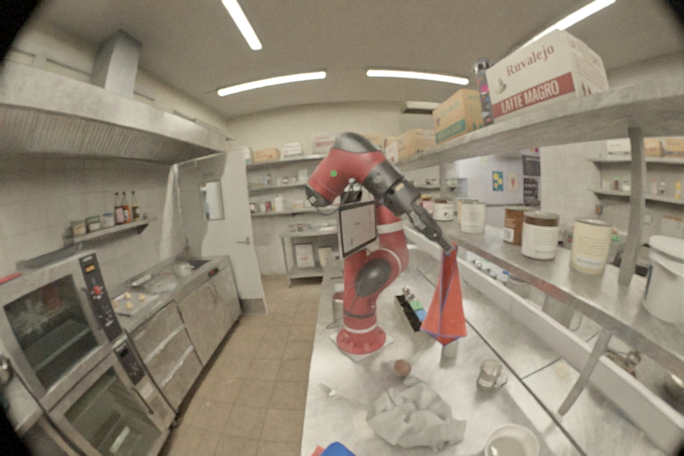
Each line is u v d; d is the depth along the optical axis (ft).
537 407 1.261
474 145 2.075
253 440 3.248
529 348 2.076
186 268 5.348
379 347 2.595
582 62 0.676
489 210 18.183
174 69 5.038
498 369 1.634
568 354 1.188
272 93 9.515
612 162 4.859
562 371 1.522
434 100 11.740
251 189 11.667
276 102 10.773
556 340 1.366
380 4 4.041
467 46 5.711
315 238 13.453
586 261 1.039
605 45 2.523
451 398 1.718
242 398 4.437
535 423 1.109
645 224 3.686
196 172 7.356
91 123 2.431
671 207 2.402
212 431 3.229
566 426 0.909
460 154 2.815
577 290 0.909
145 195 5.463
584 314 0.786
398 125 12.425
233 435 3.269
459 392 1.768
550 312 2.118
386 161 1.462
